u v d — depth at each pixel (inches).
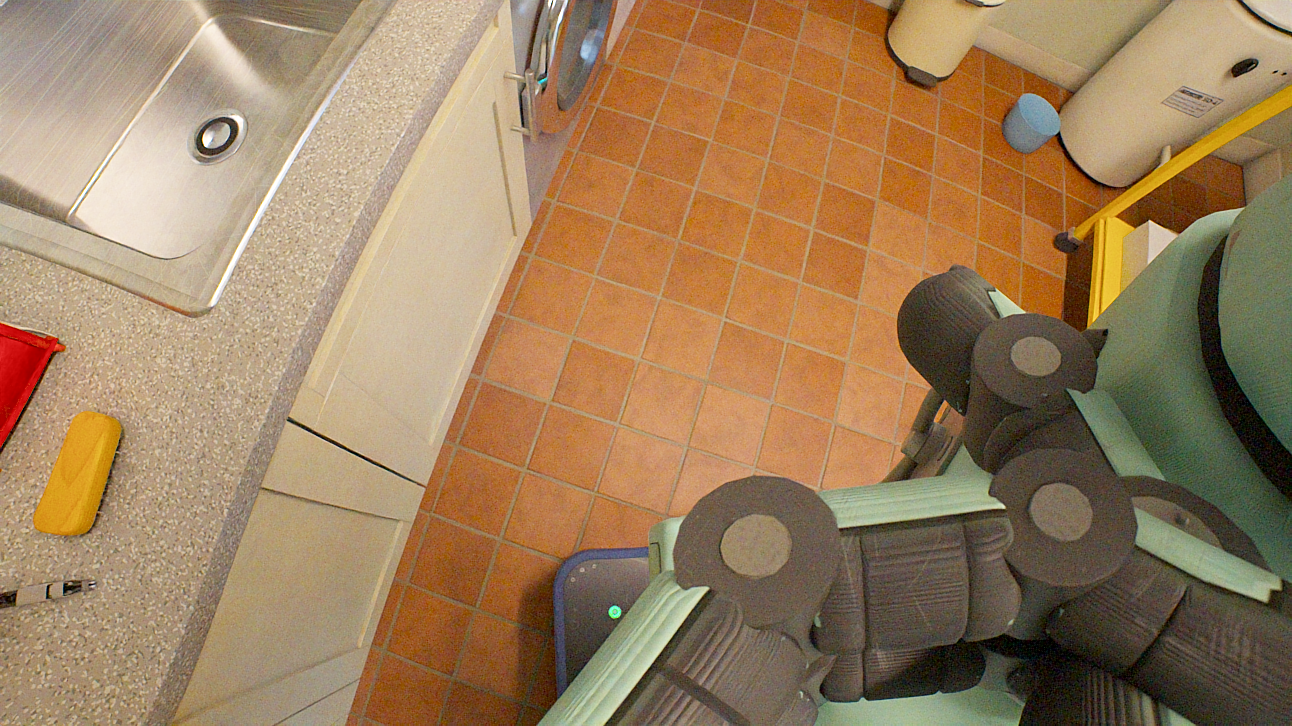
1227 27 49.29
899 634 3.06
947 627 2.98
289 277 19.90
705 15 71.34
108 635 15.88
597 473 54.35
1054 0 64.97
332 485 29.16
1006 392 4.12
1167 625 2.47
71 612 15.96
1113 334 5.05
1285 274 3.22
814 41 71.81
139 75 28.08
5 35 22.62
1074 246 64.39
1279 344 3.15
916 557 3.03
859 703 9.41
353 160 21.42
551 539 52.32
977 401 4.45
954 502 3.17
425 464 44.88
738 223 62.88
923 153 68.18
